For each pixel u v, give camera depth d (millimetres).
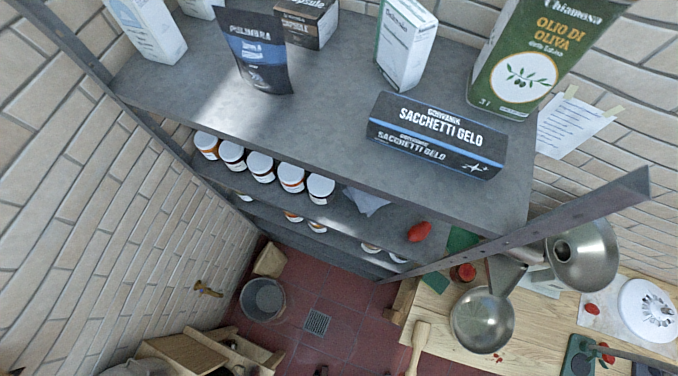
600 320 941
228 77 486
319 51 506
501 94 410
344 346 1715
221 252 1372
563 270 720
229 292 1647
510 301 995
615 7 238
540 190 838
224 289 1559
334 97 465
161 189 819
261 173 747
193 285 1198
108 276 701
